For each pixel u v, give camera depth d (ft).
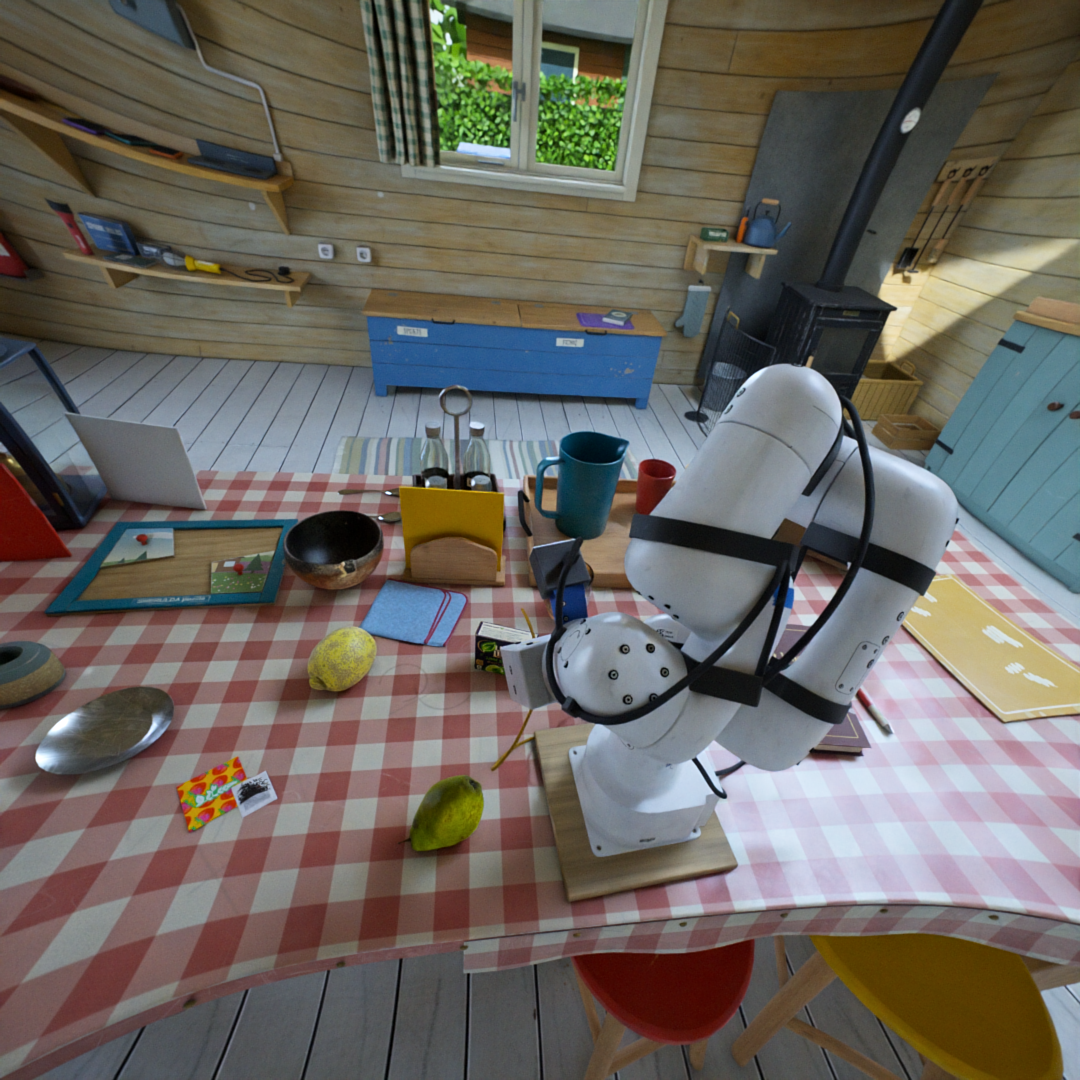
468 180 9.463
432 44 8.228
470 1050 3.570
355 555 3.137
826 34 9.133
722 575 1.245
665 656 1.261
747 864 2.124
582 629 1.327
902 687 2.881
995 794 2.481
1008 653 3.132
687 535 1.240
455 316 9.634
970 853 2.271
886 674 2.938
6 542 2.881
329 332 10.757
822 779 2.431
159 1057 3.568
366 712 2.450
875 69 9.468
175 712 2.366
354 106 8.819
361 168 9.260
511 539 3.483
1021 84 10.026
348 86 8.696
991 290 10.256
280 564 3.057
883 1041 3.907
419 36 8.115
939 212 10.826
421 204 9.652
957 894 2.151
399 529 3.445
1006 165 10.404
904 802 2.392
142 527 3.174
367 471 8.335
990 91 9.968
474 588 3.108
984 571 3.735
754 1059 3.716
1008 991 2.894
